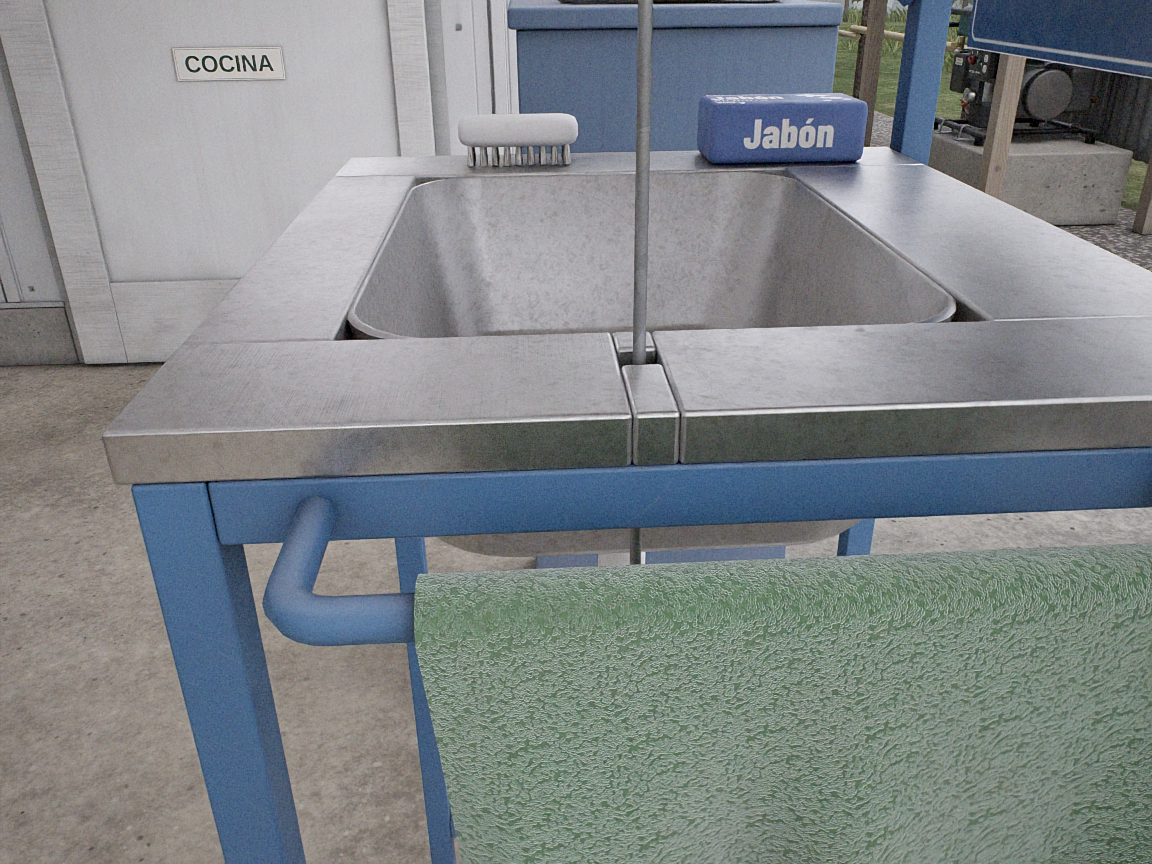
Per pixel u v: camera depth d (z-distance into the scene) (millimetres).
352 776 1267
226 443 305
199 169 2396
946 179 648
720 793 285
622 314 717
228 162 2392
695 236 703
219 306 414
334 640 261
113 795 1241
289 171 2411
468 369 346
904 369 342
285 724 1356
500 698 264
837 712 273
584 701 267
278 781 384
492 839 280
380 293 477
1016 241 500
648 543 447
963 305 414
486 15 2305
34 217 2450
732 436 315
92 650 1509
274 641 1525
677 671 264
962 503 333
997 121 3543
